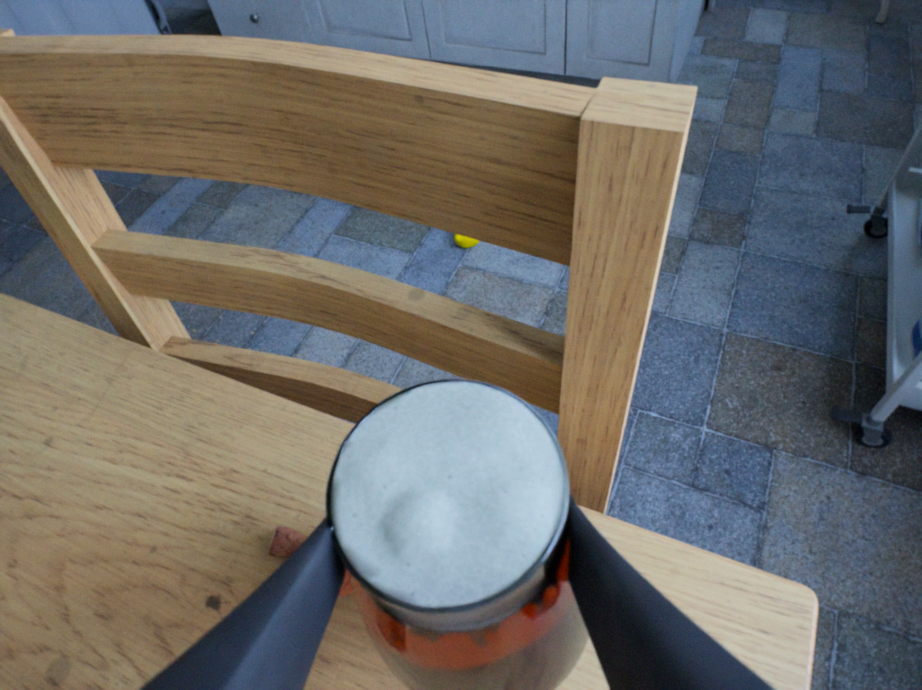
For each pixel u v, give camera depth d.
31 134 0.350
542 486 0.136
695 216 1.493
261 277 0.375
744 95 1.790
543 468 0.139
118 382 0.410
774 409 1.143
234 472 0.356
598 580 0.117
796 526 1.004
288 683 0.098
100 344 0.435
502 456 0.141
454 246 1.528
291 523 0.332
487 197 0.255
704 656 0.082
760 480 1.061
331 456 0.355
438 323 0.326
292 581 0.108
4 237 1.795
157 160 0.337
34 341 0.445
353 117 0.258
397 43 1.943
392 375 1.301
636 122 0.195
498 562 0.127
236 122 0.295
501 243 0.274
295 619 0.103
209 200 1.778
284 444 0.364
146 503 0.350
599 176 0.211
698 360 1.232
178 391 0.399
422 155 0.255
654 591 0.103
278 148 0.299
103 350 0.431
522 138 0.223
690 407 1.168
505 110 0.217
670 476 1.087
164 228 1.721
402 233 1.582
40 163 0.360
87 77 0.301
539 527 0.130
